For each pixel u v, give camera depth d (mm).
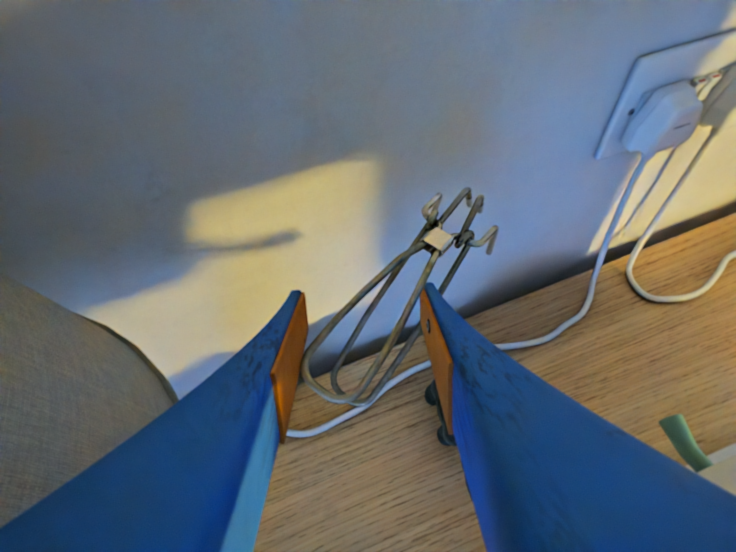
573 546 57
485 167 349
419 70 264
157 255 289
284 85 239
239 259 320
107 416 146
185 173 255
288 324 131
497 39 269
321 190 302
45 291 277
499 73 288
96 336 181
